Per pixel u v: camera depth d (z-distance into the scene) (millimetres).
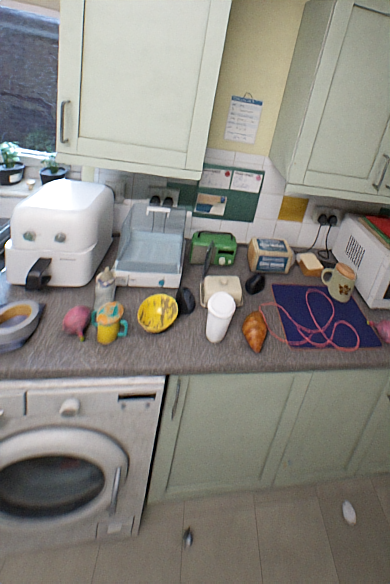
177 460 916
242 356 809
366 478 1239
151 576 894
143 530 977
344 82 894
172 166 872
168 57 782
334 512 1117
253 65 1130
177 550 952
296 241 1427
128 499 886
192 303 918
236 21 1069
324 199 1379
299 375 881
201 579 908
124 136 826
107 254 1093
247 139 1216
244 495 1110
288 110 1079
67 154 807
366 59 883
